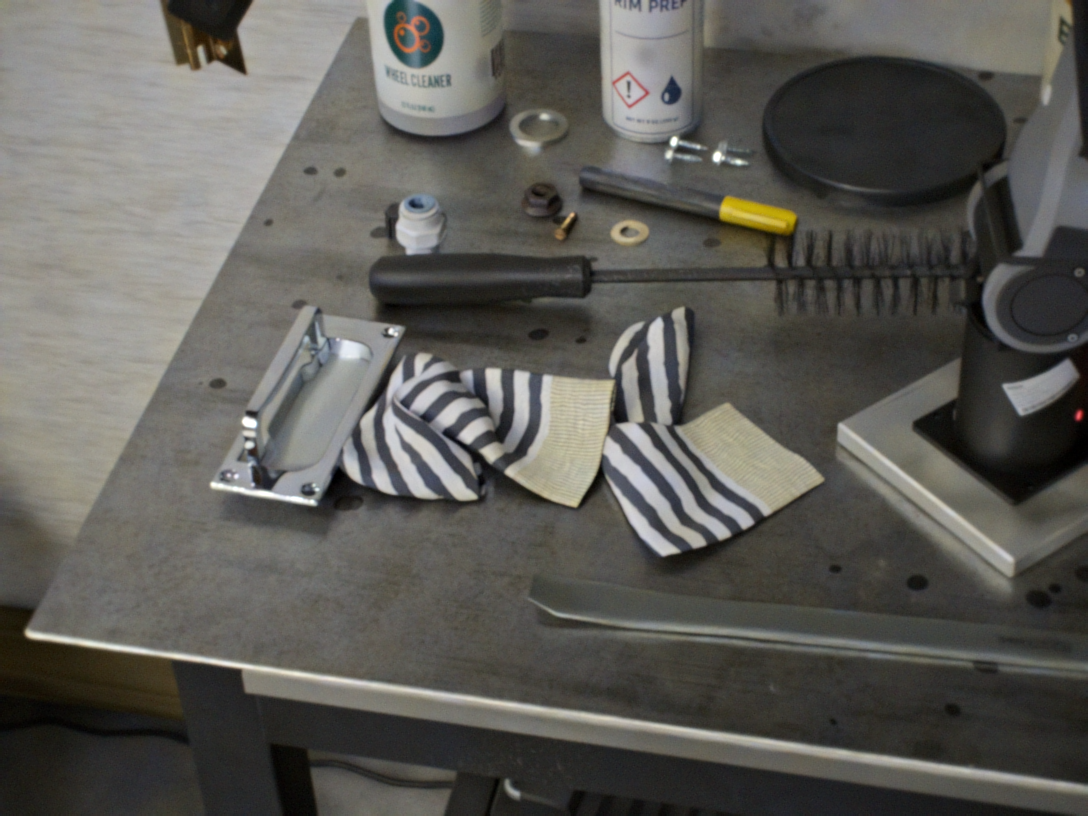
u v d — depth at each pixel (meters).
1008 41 1.488
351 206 1.382
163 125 1.697
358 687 1.105
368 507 1.176
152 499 1.187
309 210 1.380
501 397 1.223
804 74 1.453
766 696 1.066
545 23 1.560
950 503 1.141
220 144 1.697
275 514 1.175
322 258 1.342
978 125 1.402
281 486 1.170
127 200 1.756
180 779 2.144
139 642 1.109
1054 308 1.067
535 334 1.280
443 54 1.390
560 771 1.157
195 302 1.812
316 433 1.218
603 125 1.438
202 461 1.209
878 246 1.277
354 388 1.246
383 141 1.434
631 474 1.166
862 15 1.500
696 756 1.080
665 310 1.292
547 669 1.085
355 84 1.487
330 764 2.144
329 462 1.182
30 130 1.730
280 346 1.281
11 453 1.985
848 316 1.281
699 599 1.108
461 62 1.397
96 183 1.751
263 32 1.619
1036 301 1.065
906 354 1.253
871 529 1.149
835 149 1.389
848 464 1.187
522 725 1.093
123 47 1.656
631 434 1.183
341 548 1.154
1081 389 1.134
